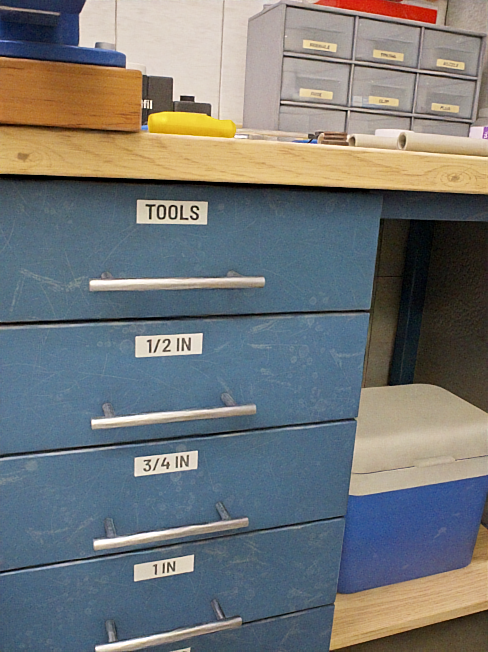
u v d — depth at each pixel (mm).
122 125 503
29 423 591
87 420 611
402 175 619
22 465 600
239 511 705
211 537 703
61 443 608
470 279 1231
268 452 696
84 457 621
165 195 577
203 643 741
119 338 599
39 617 653
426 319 1372
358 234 659
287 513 729
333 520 758
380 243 1356
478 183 654
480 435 934
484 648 1086
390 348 1443
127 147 520
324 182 592
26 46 467
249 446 685
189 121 641
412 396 1044
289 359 672
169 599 705
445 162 632
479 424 942
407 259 1341
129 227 573
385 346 1436
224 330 636
